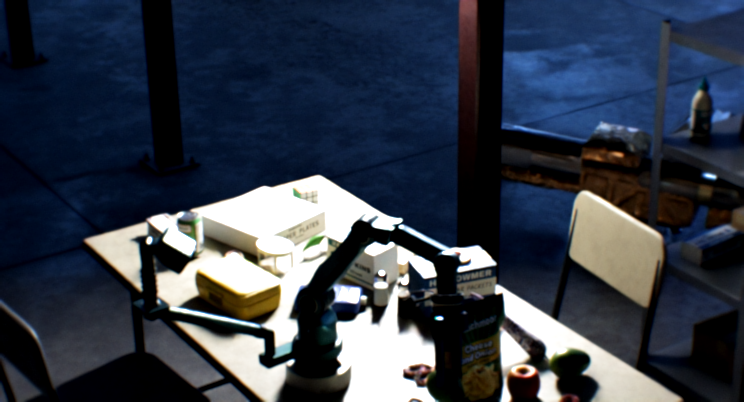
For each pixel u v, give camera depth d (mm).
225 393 4552
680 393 4507
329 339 3115
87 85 7263
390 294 3557
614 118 6712
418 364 3227
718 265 4276
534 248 5467
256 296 3432
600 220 3778
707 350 4436
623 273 3703
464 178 4276
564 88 7101
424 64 7475
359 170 6197
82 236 5633
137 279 3655
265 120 6766
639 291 3649
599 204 3779
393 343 3335
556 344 3318
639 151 5254
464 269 3432
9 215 5827
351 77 7307
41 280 5293
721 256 4319
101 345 4845
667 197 5251
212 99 7043
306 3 8540
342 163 6268
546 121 6691
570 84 7154
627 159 5232
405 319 3439
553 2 8471
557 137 5428
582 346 3308
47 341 4877
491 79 4128
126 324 4976
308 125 6696
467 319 2876
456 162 6256
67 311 5070
